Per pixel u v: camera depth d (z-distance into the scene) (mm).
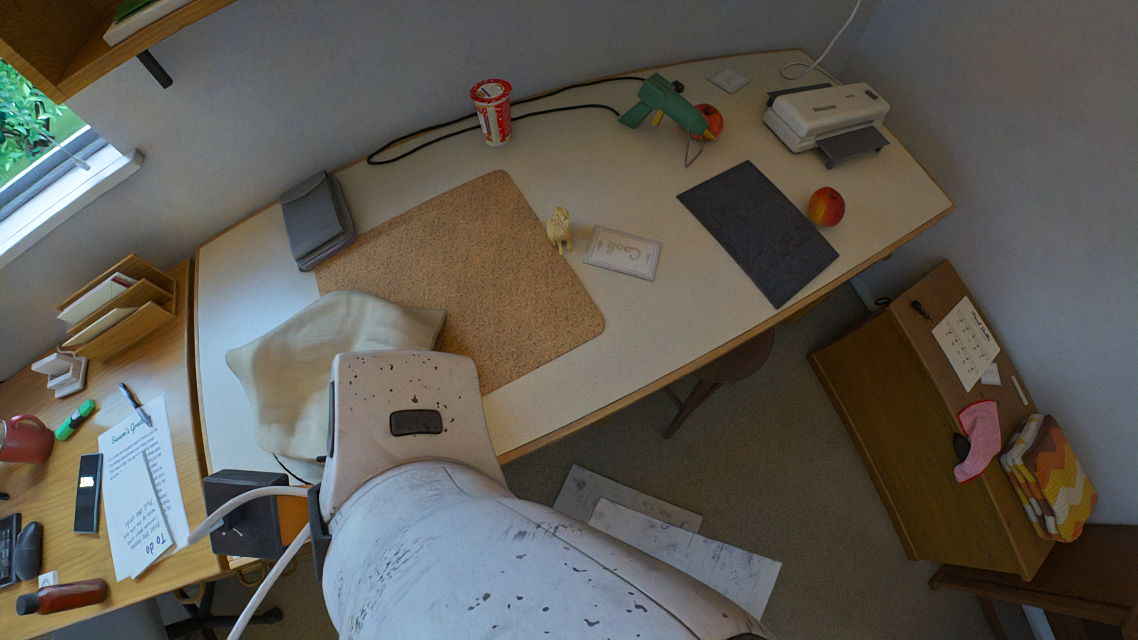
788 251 598
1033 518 631
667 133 695
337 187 617
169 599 917
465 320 546
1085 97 460
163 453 461
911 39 781
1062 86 494
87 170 371
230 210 603
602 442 1221
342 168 661
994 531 692
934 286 912
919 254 1092
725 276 581
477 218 610
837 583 1024
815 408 1259
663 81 587
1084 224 558
